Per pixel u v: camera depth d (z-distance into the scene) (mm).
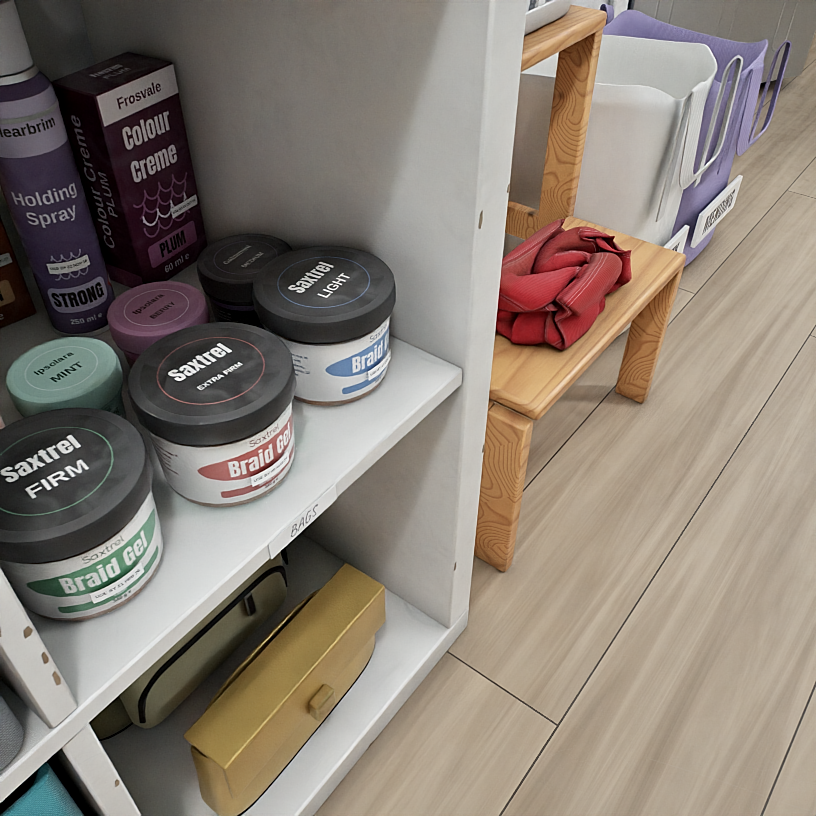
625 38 1158
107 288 609
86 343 519
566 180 1017
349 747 732
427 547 759
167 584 446
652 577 918
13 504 387
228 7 537
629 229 1103
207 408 438
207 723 617
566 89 949
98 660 411
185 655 692
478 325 569
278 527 476
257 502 490
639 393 1131
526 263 839
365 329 513
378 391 568
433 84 468
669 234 1231
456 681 822
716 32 1837
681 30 1334
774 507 997
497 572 923
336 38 494
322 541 893
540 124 1088
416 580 808
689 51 1113
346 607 696
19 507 385
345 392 546
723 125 1101
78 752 406
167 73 594
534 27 807
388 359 560
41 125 510
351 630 688
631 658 841
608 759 762
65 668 407
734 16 1828
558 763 759
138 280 652
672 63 1137
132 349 534
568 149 991
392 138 510
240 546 465
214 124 613
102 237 643
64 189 542
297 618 687
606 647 851
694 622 874
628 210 1083
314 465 514
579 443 1081
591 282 810
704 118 1190
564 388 794
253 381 455
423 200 523
